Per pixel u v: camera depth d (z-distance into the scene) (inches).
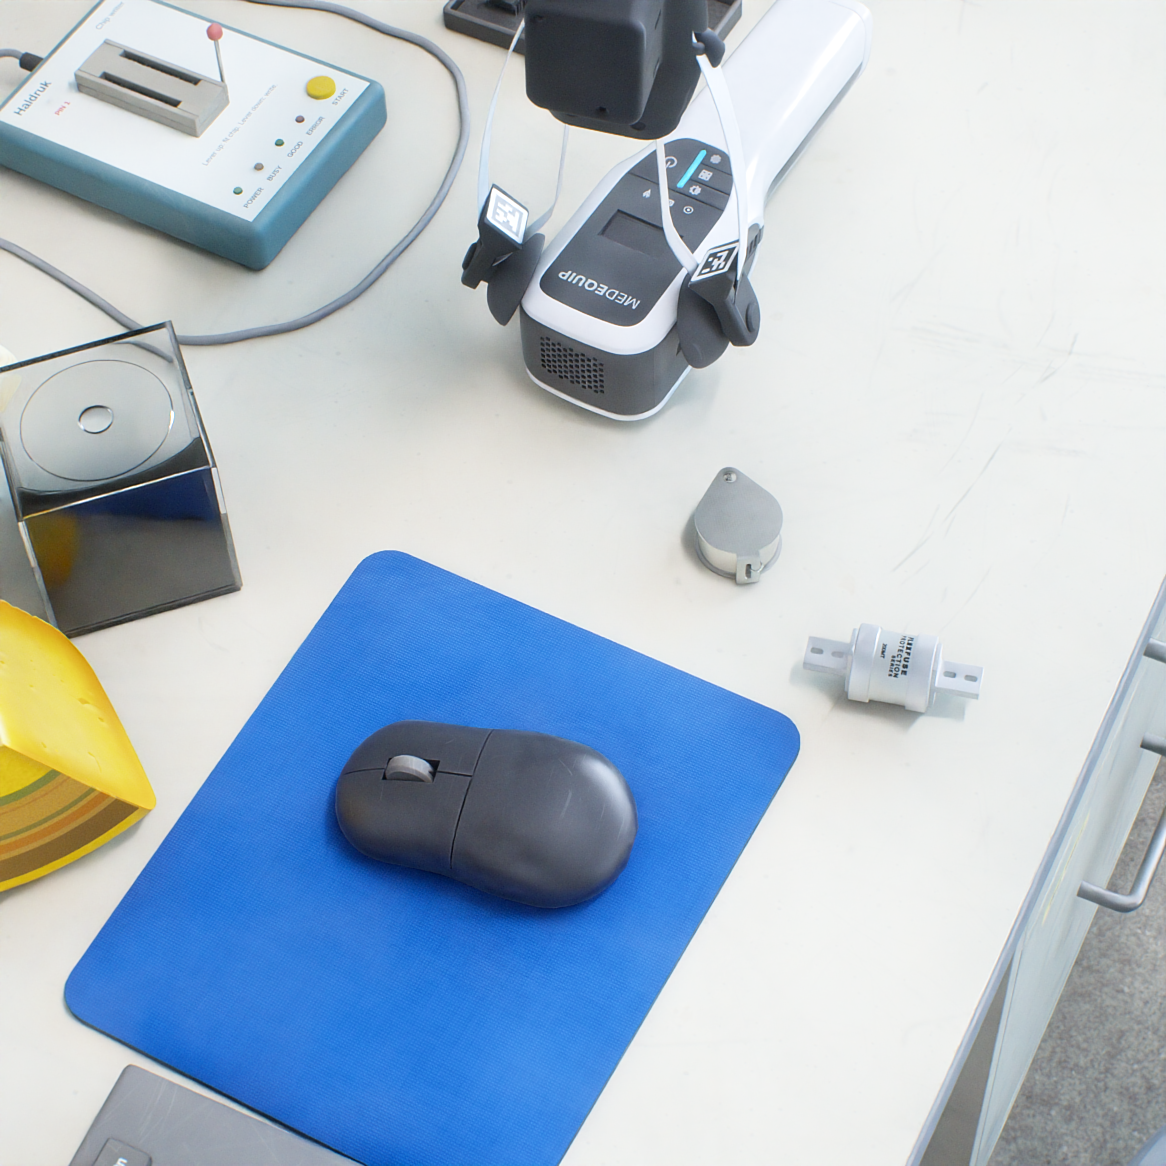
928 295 46.19
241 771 41.03
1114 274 46.35
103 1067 38.44
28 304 46.73
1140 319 45.76
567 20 36.11
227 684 42.12
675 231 42.34
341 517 43.89
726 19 49.54
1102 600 42.50
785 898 39.69
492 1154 37.36
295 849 40.23
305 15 50.62
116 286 46.89
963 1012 38.54
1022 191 47.51
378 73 49.66
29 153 47.52
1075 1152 68.72
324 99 47.64
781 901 39.66
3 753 37.17
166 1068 38.41
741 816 40.32
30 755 37.56
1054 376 45.10
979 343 45.55
